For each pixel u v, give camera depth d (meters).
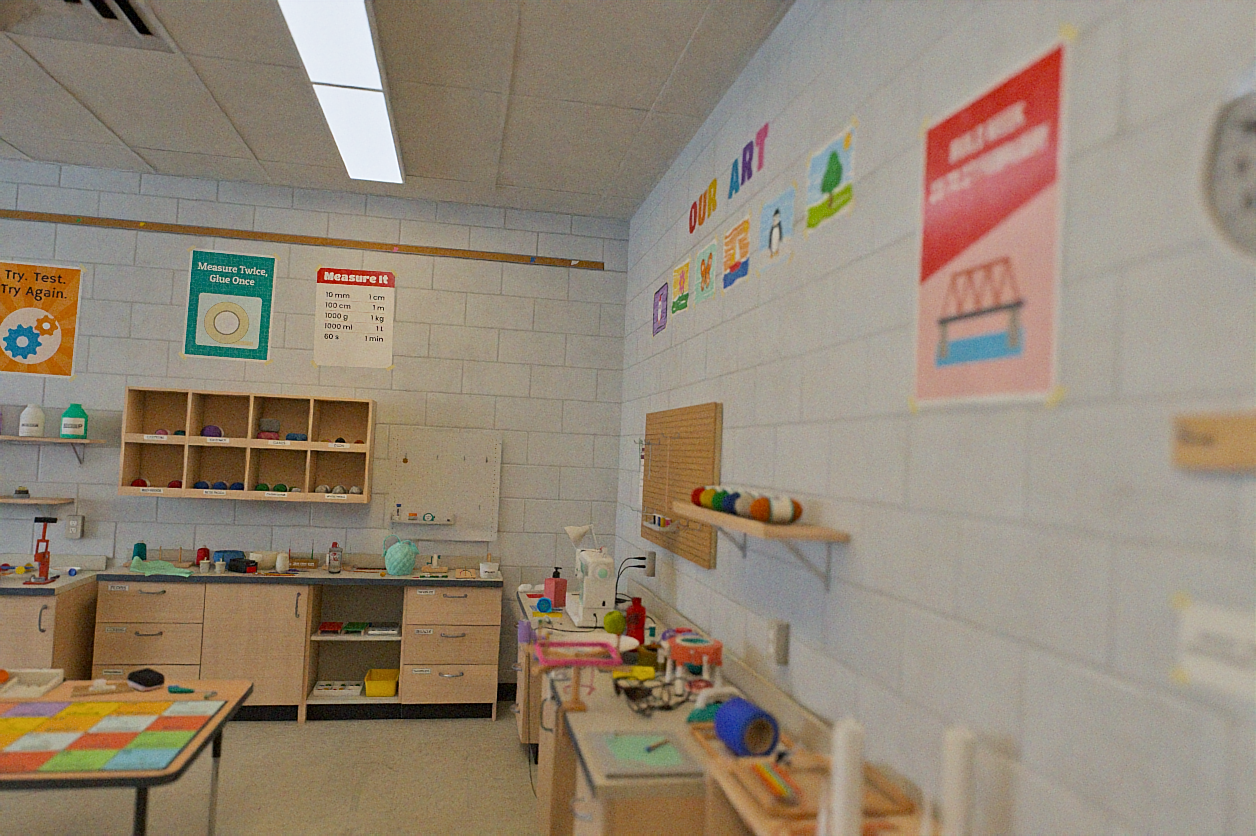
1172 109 1.201
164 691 2.901
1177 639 1.144
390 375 4.964
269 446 4.588
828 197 2.335
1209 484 1.108
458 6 2.803
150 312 4.731
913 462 1.832
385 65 3.265
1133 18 1.280
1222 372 1.098
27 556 4.541
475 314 5.068
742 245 3.053
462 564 4.968
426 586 4.579
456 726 4.523
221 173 4.701
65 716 2.594
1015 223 1.528
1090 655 1.297
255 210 4.856
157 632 4.322
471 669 4.609
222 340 4.794
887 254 1.995
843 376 2.191
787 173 2.659
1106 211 1.314
